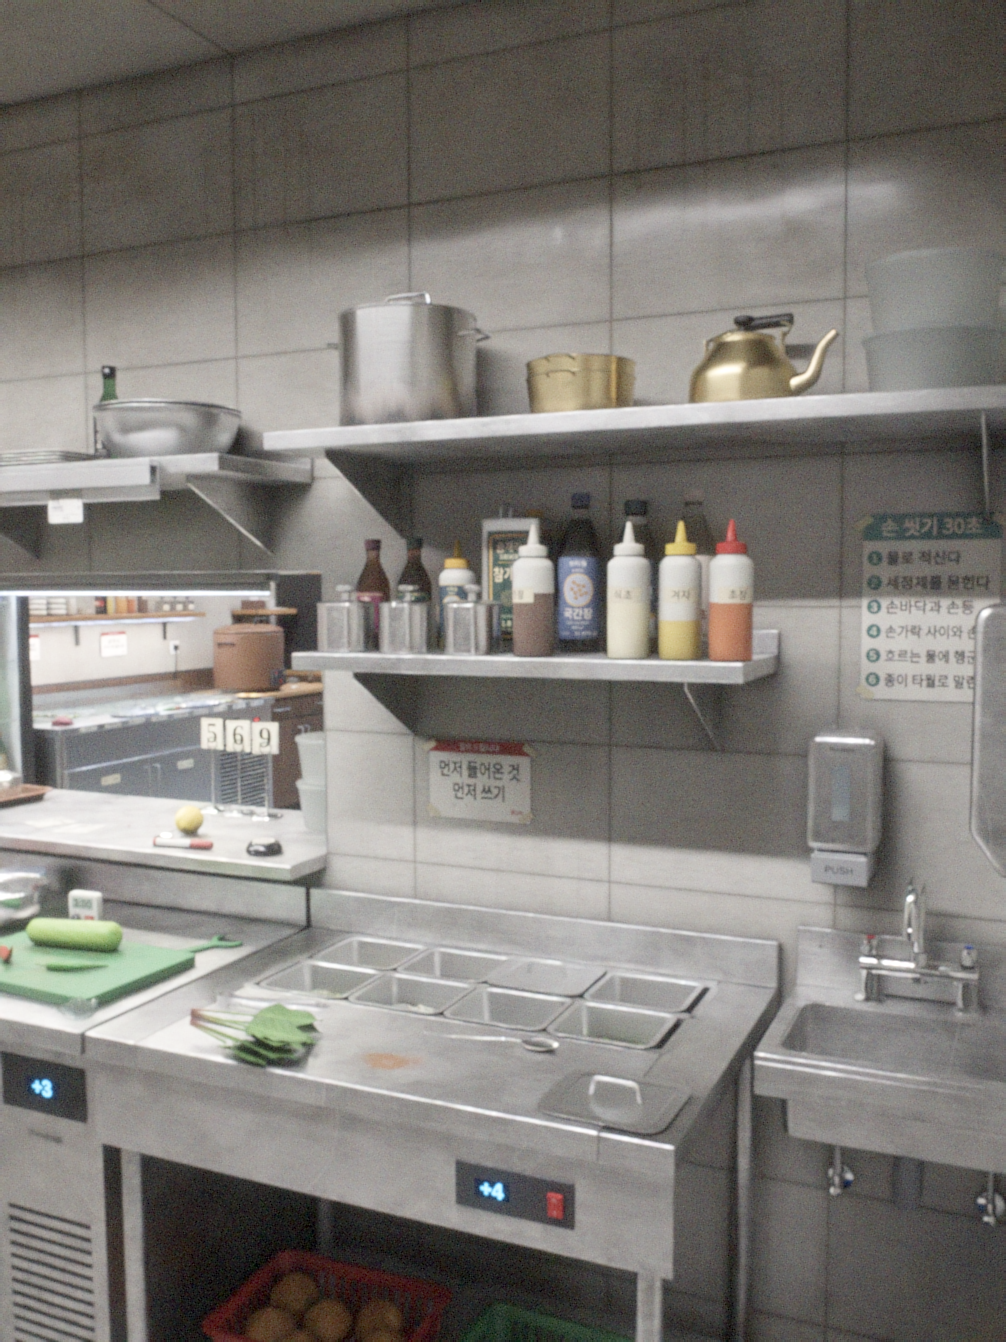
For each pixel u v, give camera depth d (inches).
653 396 81.34
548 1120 60.24
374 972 83.35
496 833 88.50
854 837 74.22
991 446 72.81
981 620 57.67
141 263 98.11
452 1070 66.55
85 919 94.45
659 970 83.14
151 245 97.57
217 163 94.40
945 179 72.89
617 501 82.91
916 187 73.60
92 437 101.47
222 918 97.29
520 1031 72.27
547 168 83.27
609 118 81.21
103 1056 71.70
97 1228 75.07
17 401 104.64
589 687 84.71
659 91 79.68
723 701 80.85
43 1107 76.06
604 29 80.91
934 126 72.92
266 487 93.68
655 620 79.43
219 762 274.86
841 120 75.11
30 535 103.79
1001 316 72.17
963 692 74.50
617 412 70.12
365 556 91.39
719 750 80.99
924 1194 77.66
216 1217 85.24
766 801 80.13
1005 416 65.10
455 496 87.94
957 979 73.57
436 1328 81.10
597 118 81.55
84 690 273.23
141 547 100.13
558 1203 60.01
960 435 73.41
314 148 90.73
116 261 99.15
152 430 85.83
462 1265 92.32
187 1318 82.48
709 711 78.05
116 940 85.40
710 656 71.73
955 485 73.92
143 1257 73.92
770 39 76.51
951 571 74.29
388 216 88.57
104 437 88.11
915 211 73.72
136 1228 73.56
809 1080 66.65
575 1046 69.97
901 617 75.70
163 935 92.54
